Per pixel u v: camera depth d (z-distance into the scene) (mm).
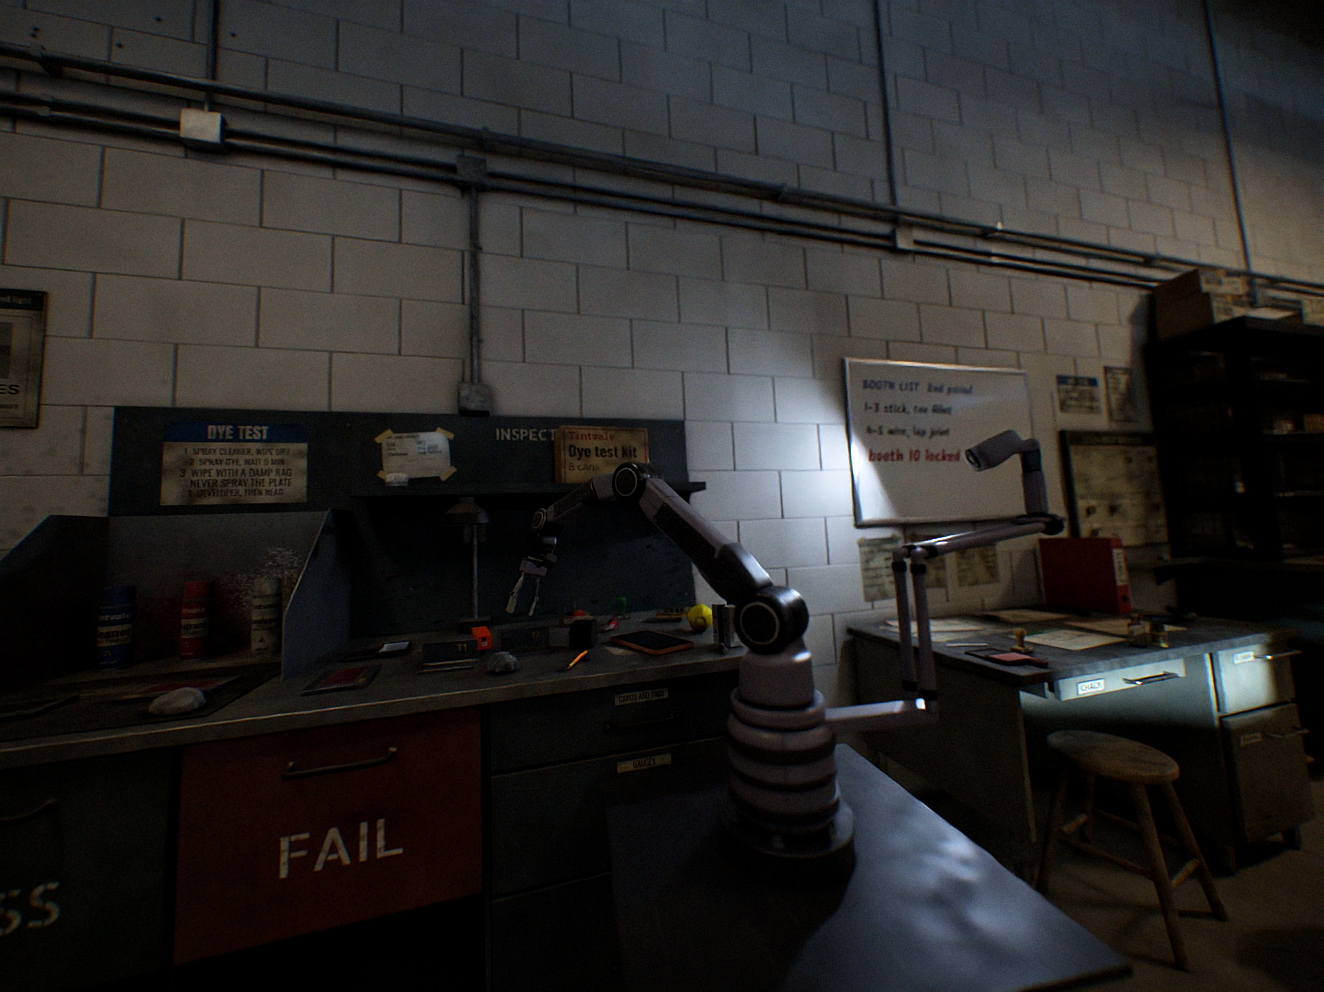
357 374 1551
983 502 2220
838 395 2069
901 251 2222
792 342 2030
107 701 928
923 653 732
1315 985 1156
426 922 1275
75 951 739
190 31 1517
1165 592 2523
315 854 836
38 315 1333
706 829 761
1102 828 1759
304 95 1592
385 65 1676
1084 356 2535
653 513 872
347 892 843
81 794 759
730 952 540
